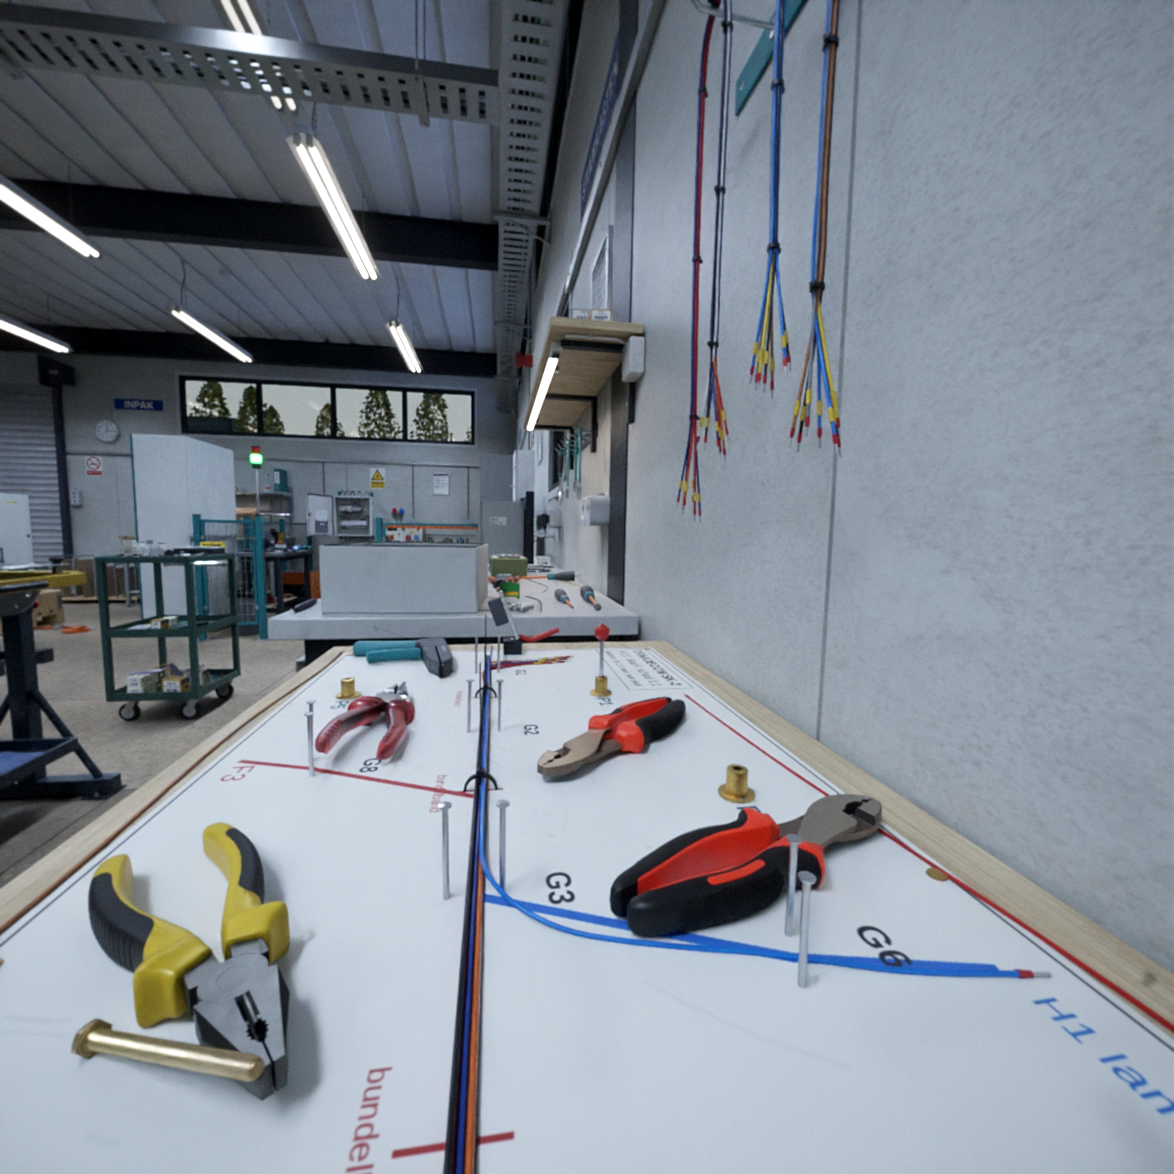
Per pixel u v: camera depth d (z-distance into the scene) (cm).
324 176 295.6
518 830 32.2
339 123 330.2
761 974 21.8
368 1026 19.2
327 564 99.5
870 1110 16.6
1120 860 24.4
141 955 20.2
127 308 610.8
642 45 99.4
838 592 45.1
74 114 322.5
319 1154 15.2
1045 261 27.8
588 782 38.6
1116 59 24.4
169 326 665.5
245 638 485.2
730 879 24.8
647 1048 18.6
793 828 31.1
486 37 267.1
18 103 309.7
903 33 37.5
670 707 49.3
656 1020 19.7
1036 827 28.3
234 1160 14.9
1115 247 24.6
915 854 30.1
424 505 775.3
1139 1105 16.7
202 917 24.4
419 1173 14.8
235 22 203.8
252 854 25.9
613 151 128.0
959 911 25.7
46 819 181.8
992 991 21.1
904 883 27.7
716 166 69.9
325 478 749.6
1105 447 25.1
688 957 22.7
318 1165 14.9
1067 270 26.7
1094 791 25.5
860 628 42.4
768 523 56.8
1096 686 25.5
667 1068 17.9
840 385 45.2
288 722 49.3
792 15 50.9
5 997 19.9
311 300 585.3
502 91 199.6
